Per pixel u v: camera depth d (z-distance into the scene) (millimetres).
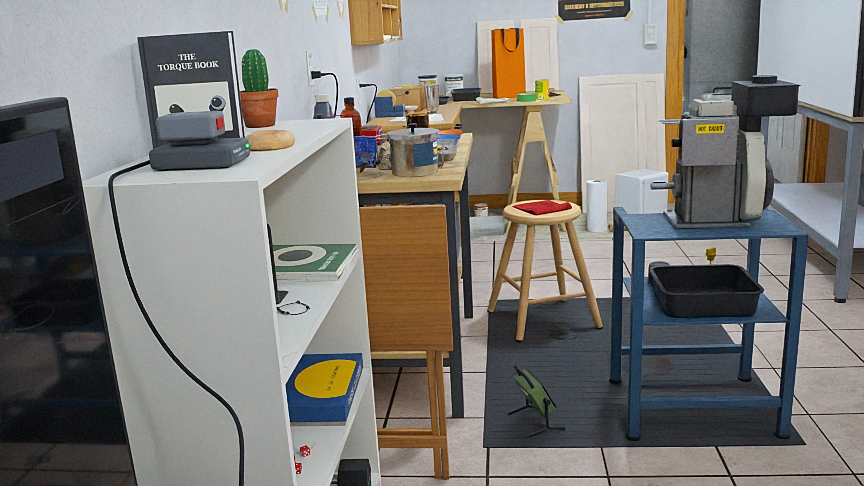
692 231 2039
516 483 1998
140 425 1165
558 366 2650
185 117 1143
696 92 5844
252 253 1069
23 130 644
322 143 1424
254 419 1143
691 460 2051
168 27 1448
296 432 1567
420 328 1853
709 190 2043
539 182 4875
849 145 2909
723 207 2052
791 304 2012
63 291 699
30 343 647
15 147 631
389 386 2580
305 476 1409
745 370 2455
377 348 1883
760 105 1936
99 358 759
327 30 2791
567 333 2918
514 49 4283
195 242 1072
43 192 672
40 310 663
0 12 950
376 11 3177
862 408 2254
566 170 4837
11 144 626
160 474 1187
